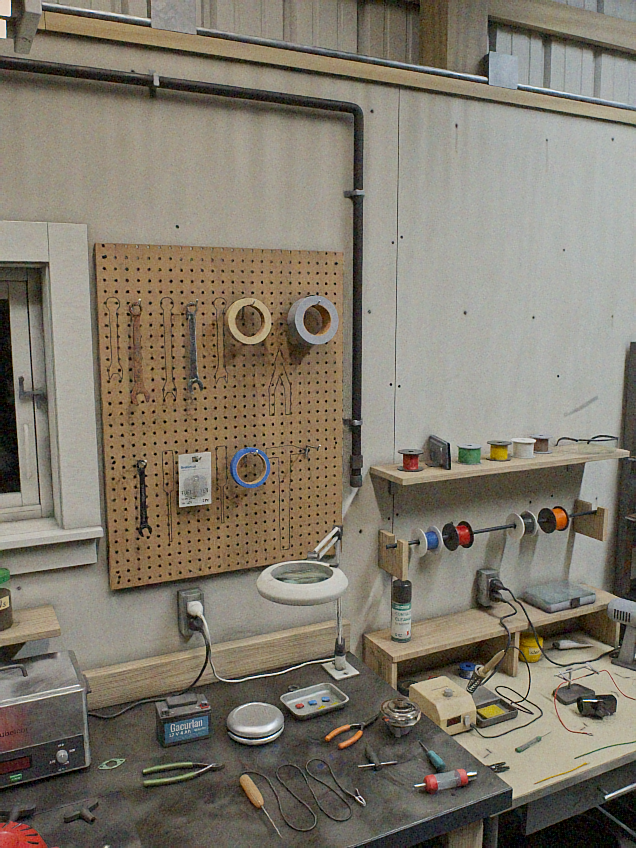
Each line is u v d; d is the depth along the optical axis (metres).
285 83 1.798
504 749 1.840
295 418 1.911
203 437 1.806
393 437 2.086
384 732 1.673
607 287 2.375
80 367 1.661
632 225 2.387
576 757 1.799
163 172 1.698
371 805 1.422
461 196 2.074
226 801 1.433
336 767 1.543
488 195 2.115
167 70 1.669
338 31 2.042
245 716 1.659
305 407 1.920
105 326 1.670
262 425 1.872
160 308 1.714
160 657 1.846
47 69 1.529
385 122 1.935
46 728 1.467
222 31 1.703
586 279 2.329
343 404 1.999
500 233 2.153
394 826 1.362
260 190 1.809
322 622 2.057
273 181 1.820
